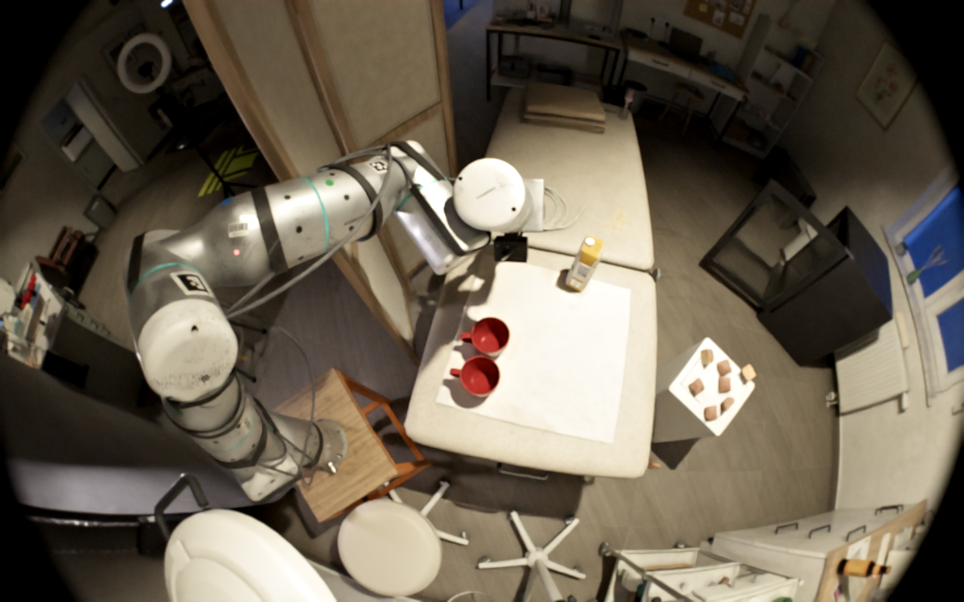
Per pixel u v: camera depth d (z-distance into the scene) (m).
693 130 2.509
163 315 0.177
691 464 1.326
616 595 0.959
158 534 0.454
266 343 1.656
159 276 0.196
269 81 0.356
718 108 2.338
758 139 2.252
